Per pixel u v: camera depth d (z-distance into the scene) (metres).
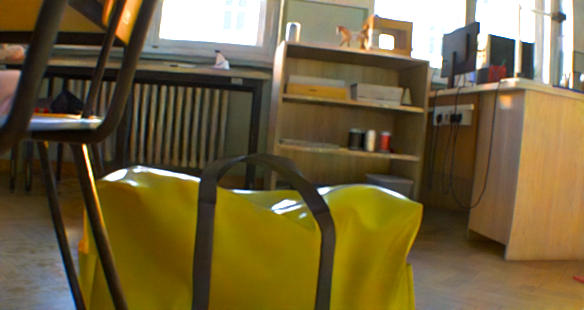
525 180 1.935
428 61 2.654
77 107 1.092
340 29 2.757
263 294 0.992
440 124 2.707
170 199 1.006
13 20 1.170
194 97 3.419
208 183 1.063
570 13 3.534
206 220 0.999
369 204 1.118
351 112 3.136
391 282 1.101
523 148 1.922
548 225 1.967
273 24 3.488
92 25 1.256
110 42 0.925
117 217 1.016
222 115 3.313
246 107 3.461
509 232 1.957
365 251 1.060
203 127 3.308
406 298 1.132
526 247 1.963
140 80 2.950
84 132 0.574
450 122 2.457
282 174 1.138
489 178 2.174
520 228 1.952
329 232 1.031
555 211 1.965
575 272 1.766
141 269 1.001
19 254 1.415
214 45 3.460
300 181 1.122
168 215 0.979
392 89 2.682
